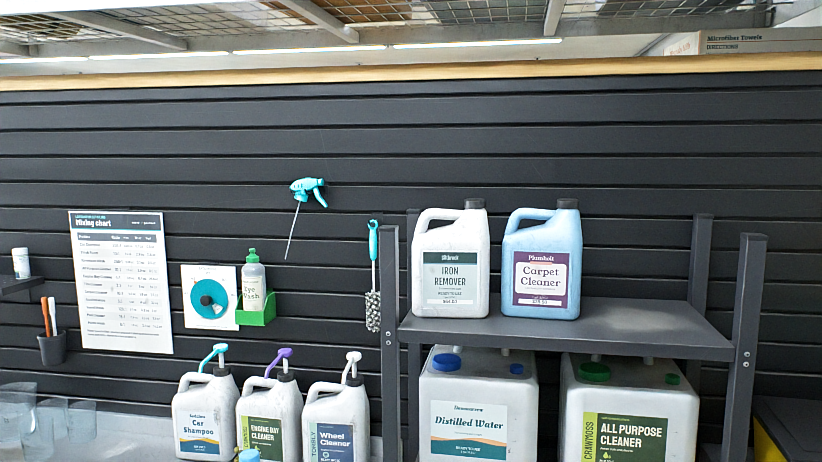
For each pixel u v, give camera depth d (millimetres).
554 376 1499
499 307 1352
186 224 1624
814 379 1381
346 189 1520
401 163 1481
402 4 1430
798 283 1365
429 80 1434
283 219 1567
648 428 1177
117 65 5208
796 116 1296
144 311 1687
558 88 1380
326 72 1467
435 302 1258
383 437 1242
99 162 1643
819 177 1308
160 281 1661
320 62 5092
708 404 1437
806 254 1340
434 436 1268
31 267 1745
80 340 1756
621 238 1410
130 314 1698
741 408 1092
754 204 1342
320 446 1510
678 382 1193
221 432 1566
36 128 1665
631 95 1353
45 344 1693
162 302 1671
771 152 1318
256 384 1567
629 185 1400
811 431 1161
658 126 1353
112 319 1712
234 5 1460
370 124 1481
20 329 1791
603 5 1477
